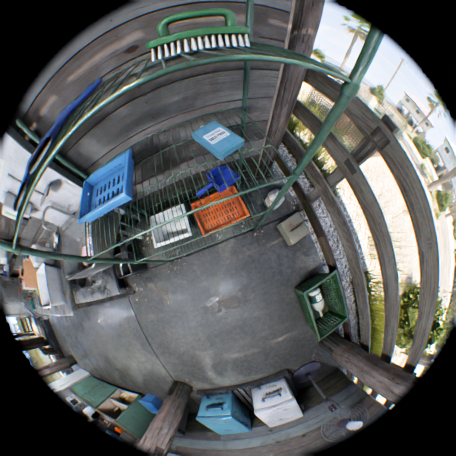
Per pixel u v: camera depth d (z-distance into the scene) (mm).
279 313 1158
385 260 477
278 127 826
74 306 416
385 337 348
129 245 1333
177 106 471
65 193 361
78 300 890
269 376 914
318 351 989
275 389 693
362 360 391
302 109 699
